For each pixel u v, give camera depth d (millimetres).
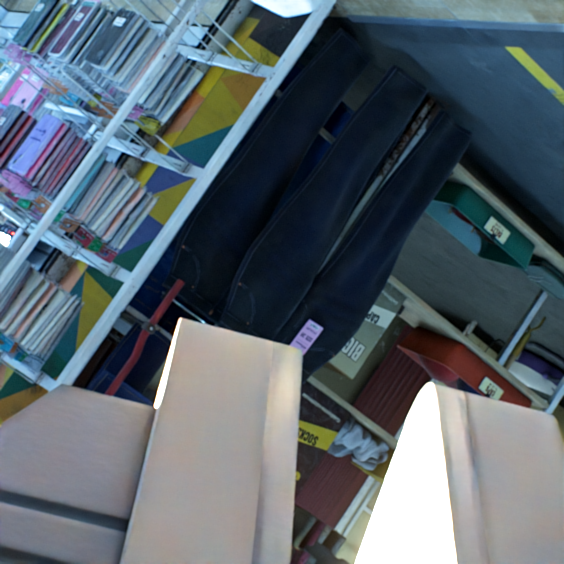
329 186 4553
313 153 5252
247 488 66
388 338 8671
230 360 76
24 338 3916
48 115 3869
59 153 3864
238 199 4514
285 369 77
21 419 74
